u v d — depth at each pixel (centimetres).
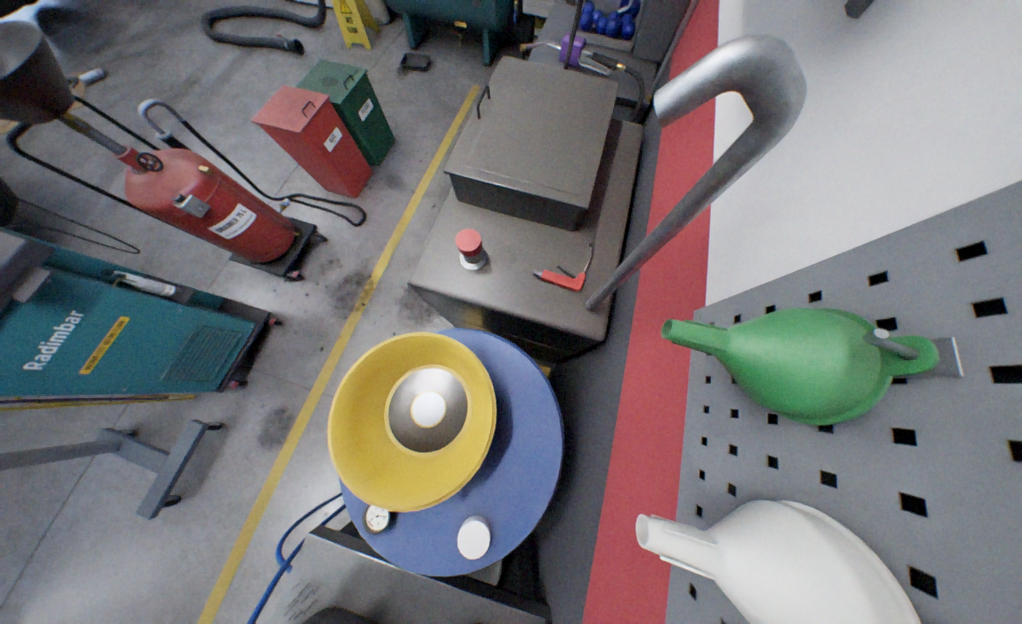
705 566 14.5
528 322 70.2
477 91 235.9
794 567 13.1
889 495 13.2
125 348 96.8
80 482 130.6
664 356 42.2
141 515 116.6
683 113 20.1
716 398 27.0
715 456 25.0
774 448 19.8
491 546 49.3
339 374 154.0
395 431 54.1
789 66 16.1
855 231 19.8
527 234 75.3
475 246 62.9
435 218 190.8
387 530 49.5
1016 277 11.2
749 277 29.3
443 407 55.9
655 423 39.2
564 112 74.1
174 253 174.6
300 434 143.0
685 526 16.2
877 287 16.3
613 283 50.7
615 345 66.3
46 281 71.6
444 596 55.1
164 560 122.3
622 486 43.2
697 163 49.9
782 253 25.9
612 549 40.4
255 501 132.2
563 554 59.5
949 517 11.2
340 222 186.9
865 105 21.5
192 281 168.7
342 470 43.7
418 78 239.0
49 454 103.2
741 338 18.4
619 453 47.6
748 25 44.7
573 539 56.5
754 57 16.1
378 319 165.4
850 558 12.7
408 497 43.9
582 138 71.1
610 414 56.8
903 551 12.2
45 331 77.6
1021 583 9.0
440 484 45.5
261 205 140.2
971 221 13.0
